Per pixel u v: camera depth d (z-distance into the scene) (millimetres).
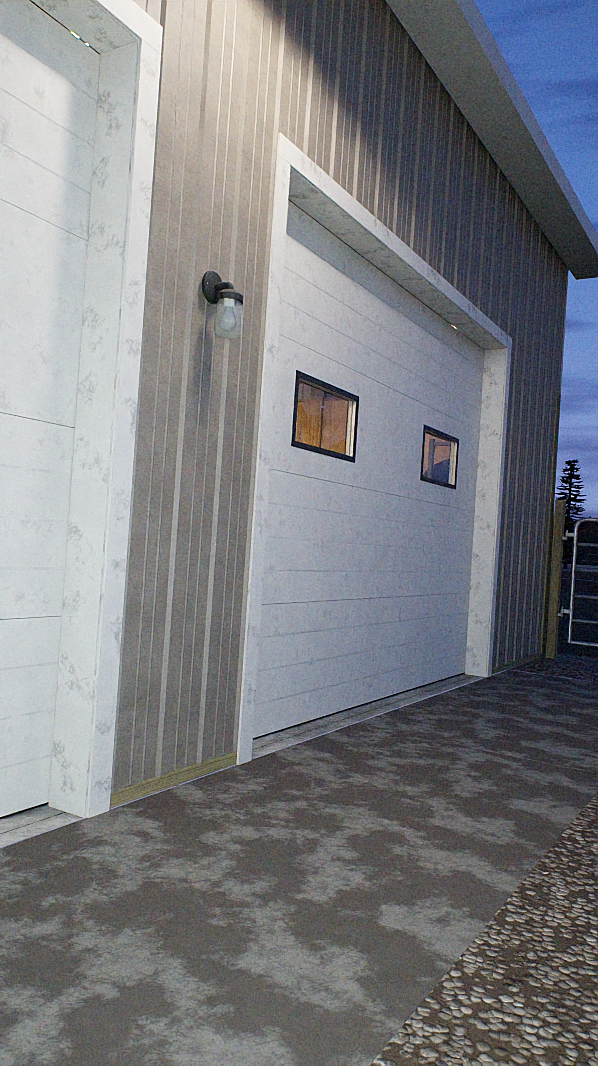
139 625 2650
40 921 1796
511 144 5227
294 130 3314
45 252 2431
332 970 1669
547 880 2211
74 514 2542
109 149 2537
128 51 2513
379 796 2860
